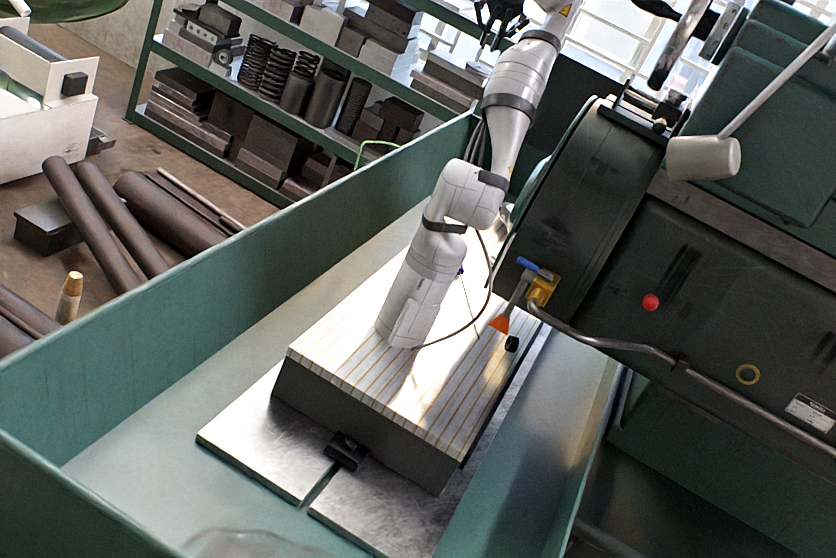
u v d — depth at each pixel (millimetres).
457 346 1489
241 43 4197
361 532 1165
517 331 1626
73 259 3026
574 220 1365
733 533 1791
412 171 2162
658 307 1404
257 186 3996
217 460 1192
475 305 1647
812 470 1407
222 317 1389
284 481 1188
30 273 2864
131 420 1191
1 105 3065
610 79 2396
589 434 1521
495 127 1337
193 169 3984
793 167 1225
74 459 1094
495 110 1333
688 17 1206
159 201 3314
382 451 1293
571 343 1931
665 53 1245
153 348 1218
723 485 1830
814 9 3456
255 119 3916
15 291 2757
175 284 1239
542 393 1696
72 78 3228
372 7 3588
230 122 3989
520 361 1527
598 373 1861
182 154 4070
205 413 1262
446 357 1444
